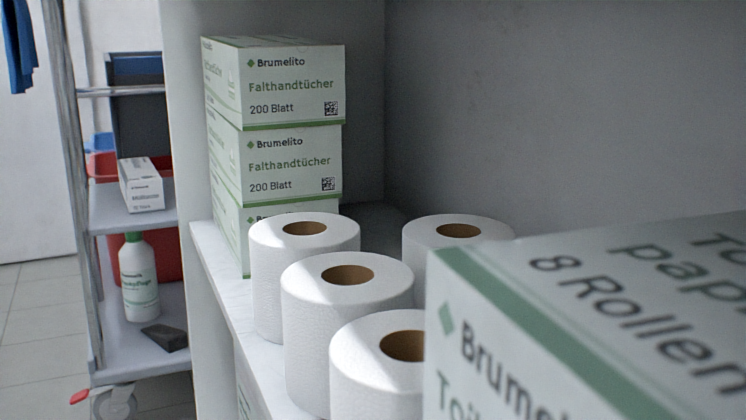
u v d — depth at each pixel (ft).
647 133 1.723
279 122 2.333
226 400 3.477
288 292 1.631
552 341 0.692
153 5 6.965
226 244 2.810
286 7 3.029
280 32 3.050
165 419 4.296
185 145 3.036
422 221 2.127
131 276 4.395
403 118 3.132
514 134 2.289
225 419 3.506
